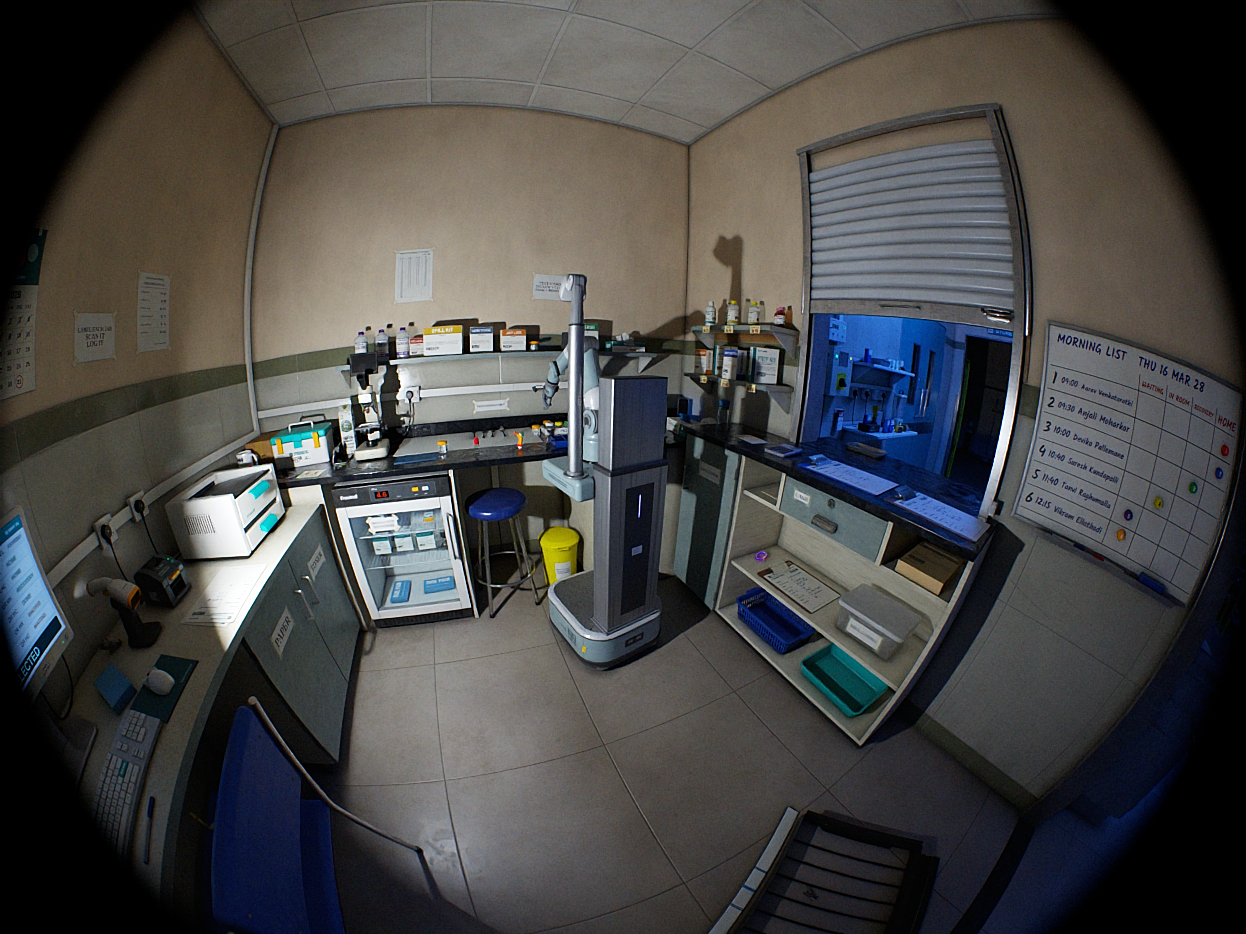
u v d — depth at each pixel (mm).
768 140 1308
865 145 876
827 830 651
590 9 654
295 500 1158
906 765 791
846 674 1219
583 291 1048
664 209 1989
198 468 819
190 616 440
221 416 1013
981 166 495
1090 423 419
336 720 837
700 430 1716
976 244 641
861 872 458
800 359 1468
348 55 553
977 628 787
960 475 4328
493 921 398
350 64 618
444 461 1428
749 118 1353
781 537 1729
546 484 2261
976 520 757
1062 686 408
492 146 1452
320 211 1181
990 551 775
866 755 897
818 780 852
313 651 865
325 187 1136
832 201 1109
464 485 2041
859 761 881
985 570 788
